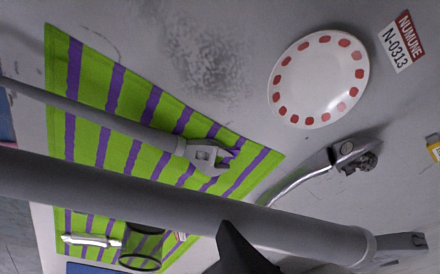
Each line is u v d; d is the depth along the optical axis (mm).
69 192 64
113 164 403
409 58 261
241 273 63
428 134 345
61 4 227
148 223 80
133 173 422
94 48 258
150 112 321
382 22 235
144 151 374
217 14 232
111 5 227
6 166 56
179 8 228
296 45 240
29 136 358
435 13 229
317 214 525
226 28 241
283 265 783
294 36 246
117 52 261
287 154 381
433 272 538
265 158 387
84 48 257
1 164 55
